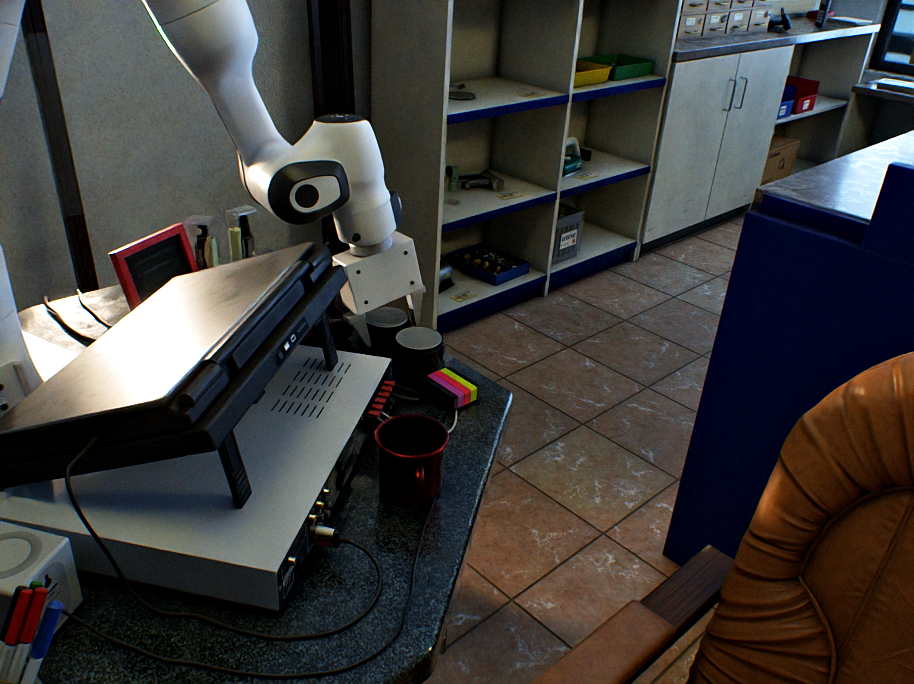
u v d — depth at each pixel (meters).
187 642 0.784
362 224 1.133
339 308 1.325
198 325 0.931
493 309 3.023
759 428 1.641
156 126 2.231
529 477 2.184
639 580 1.870
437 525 0.948
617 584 1.856
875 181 1.635
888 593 0.893
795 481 0.922
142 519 0.838
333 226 2.626
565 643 1.702
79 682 0.739
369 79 2.663
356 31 2.556
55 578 0.767
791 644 0.942
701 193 3.699
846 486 0.896
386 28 2.508
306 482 0.904
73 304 1.390
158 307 1.066
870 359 1.430
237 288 1.021
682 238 3.836
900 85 4.238
